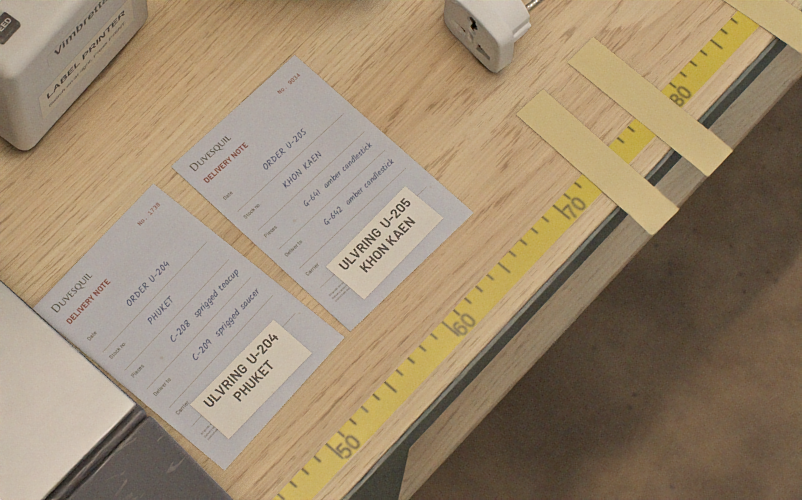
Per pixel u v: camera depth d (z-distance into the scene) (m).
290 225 1.321
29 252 1.314
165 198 1.327
